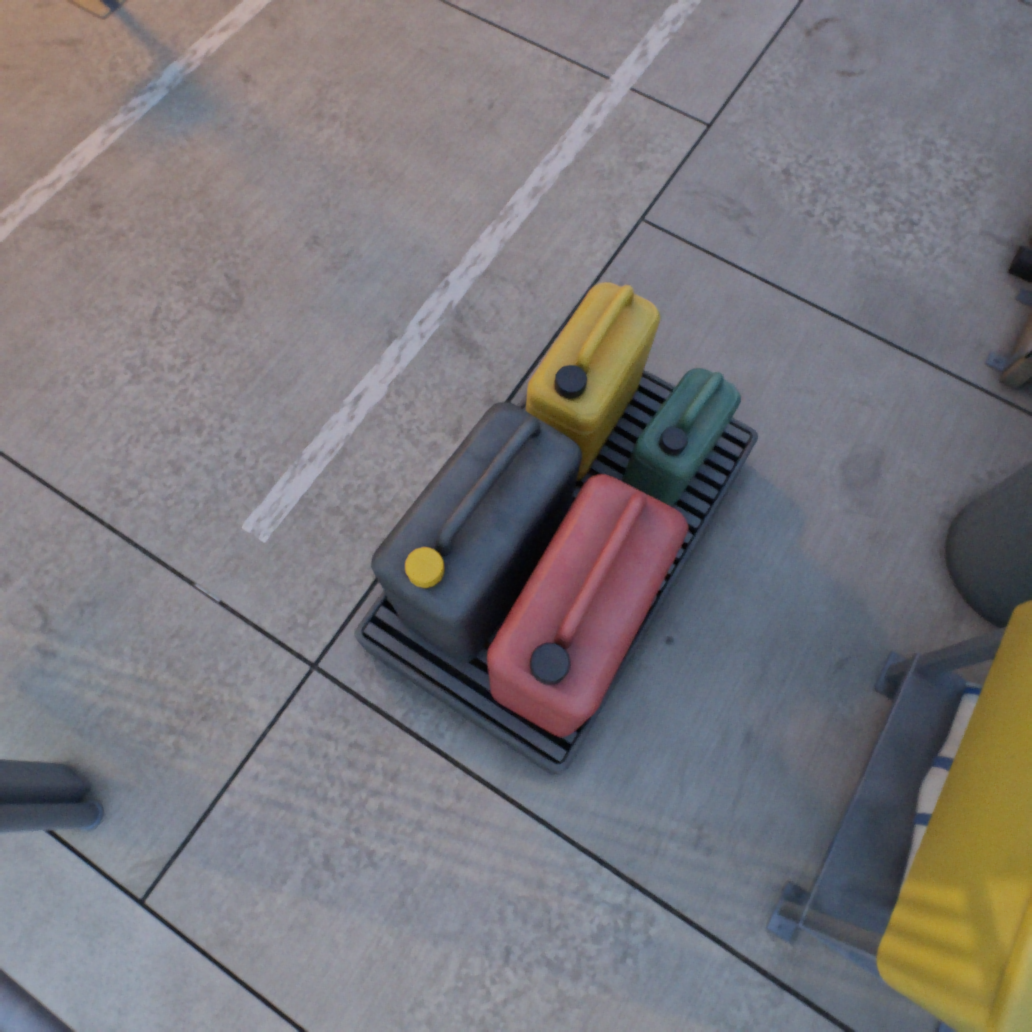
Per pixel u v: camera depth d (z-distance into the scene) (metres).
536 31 2.107
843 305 1.795
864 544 1.578
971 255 1.856
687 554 1.425
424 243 1.835
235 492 1.591
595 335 1.218
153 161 1.910
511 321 1.759
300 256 1.814
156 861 1.336
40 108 1.966
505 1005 1.268
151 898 1.315
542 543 1.256
